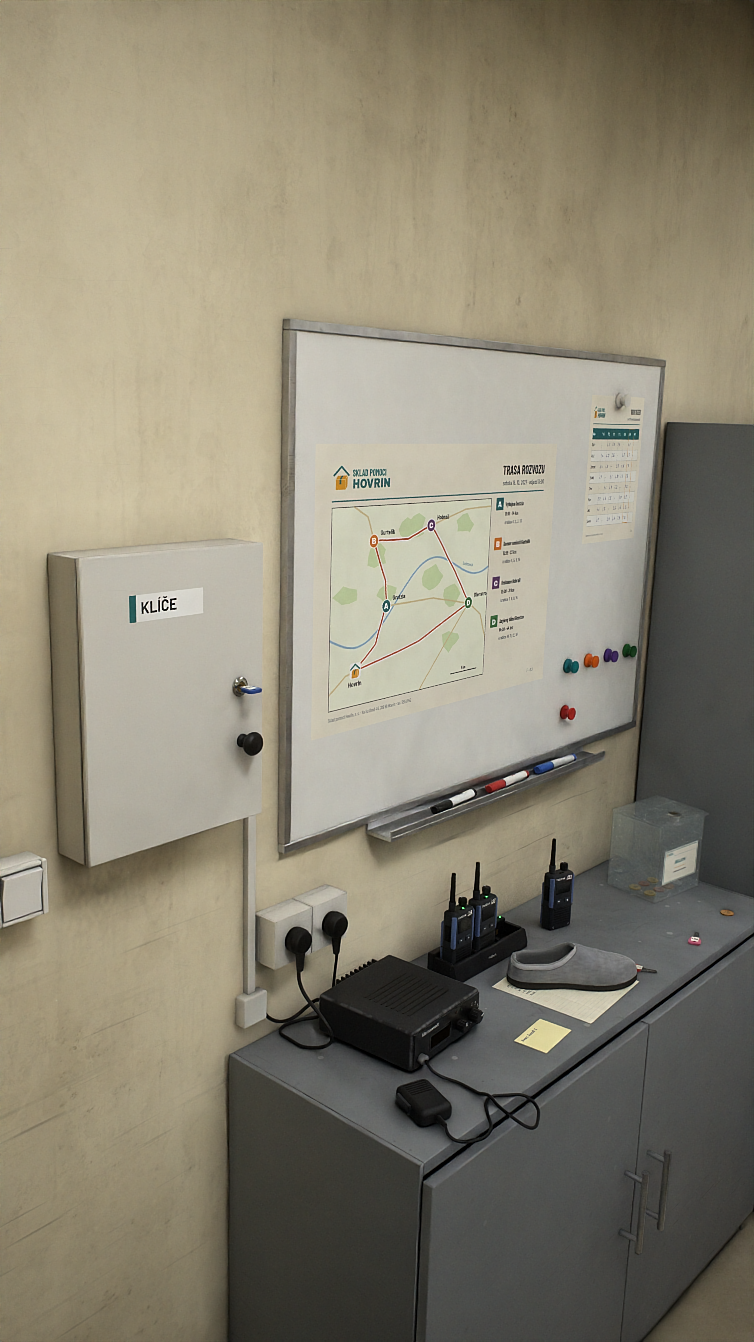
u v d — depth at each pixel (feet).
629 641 8.397
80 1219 5.436
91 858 4.821
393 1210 5.295
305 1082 5.737
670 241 7.933
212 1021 5.874
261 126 5.124
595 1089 6.165
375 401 5.930
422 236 6.039
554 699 7.754
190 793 5.174
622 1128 6.513
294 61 5.201
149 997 5.522
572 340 7.247
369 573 6.124
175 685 5.000
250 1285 6.152
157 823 5.059
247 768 5.416
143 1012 5.509
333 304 5.643
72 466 4.701
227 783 5.335
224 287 5.125
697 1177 7.531
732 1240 8.481
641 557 8.315
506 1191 5.619
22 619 4.650
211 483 5.262
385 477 6.087
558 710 7.818
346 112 5.489
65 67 4.378
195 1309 6.157
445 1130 5.324
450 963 6.758
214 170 4.975
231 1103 6.017
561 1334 6.377
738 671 8.203
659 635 8.579
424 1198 5.155
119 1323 5.748
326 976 6.502
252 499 5.466
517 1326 5.958
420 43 5.782
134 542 4.997
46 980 5.049
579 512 7.584
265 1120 5.843
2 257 4.320
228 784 5.341
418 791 6.786
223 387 5.218
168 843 5.443
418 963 7.011
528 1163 5.740
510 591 7.141
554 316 7.056
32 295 4.438
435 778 6.891
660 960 7.146
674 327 8.178
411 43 5.735
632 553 8.207
